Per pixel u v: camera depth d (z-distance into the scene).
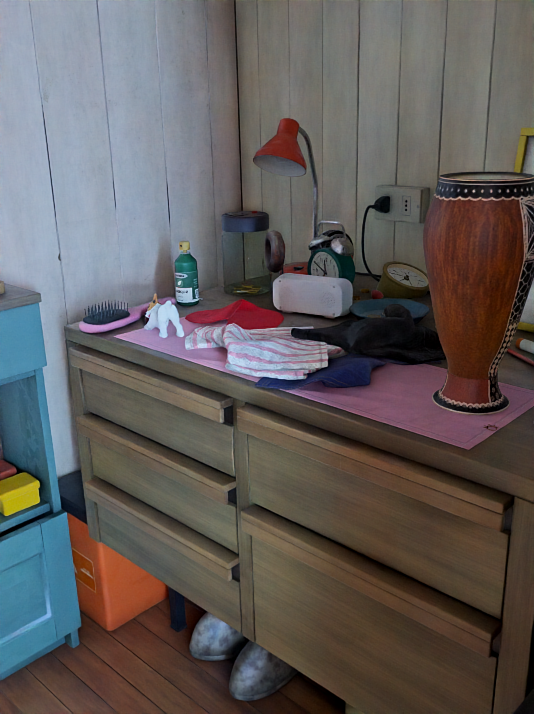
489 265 0.811
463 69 1.449
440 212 0.831
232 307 1.348
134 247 1.746
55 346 1.645
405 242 1.646
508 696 0.832
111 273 1.714
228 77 1.850
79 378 1.334
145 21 1.639
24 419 1.454
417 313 1.310
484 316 0.843
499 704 0.844
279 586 1.083
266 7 1.749
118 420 1.283
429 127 1.533
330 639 1.033
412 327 1.080
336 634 1.021
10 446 1.536
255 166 1.907
